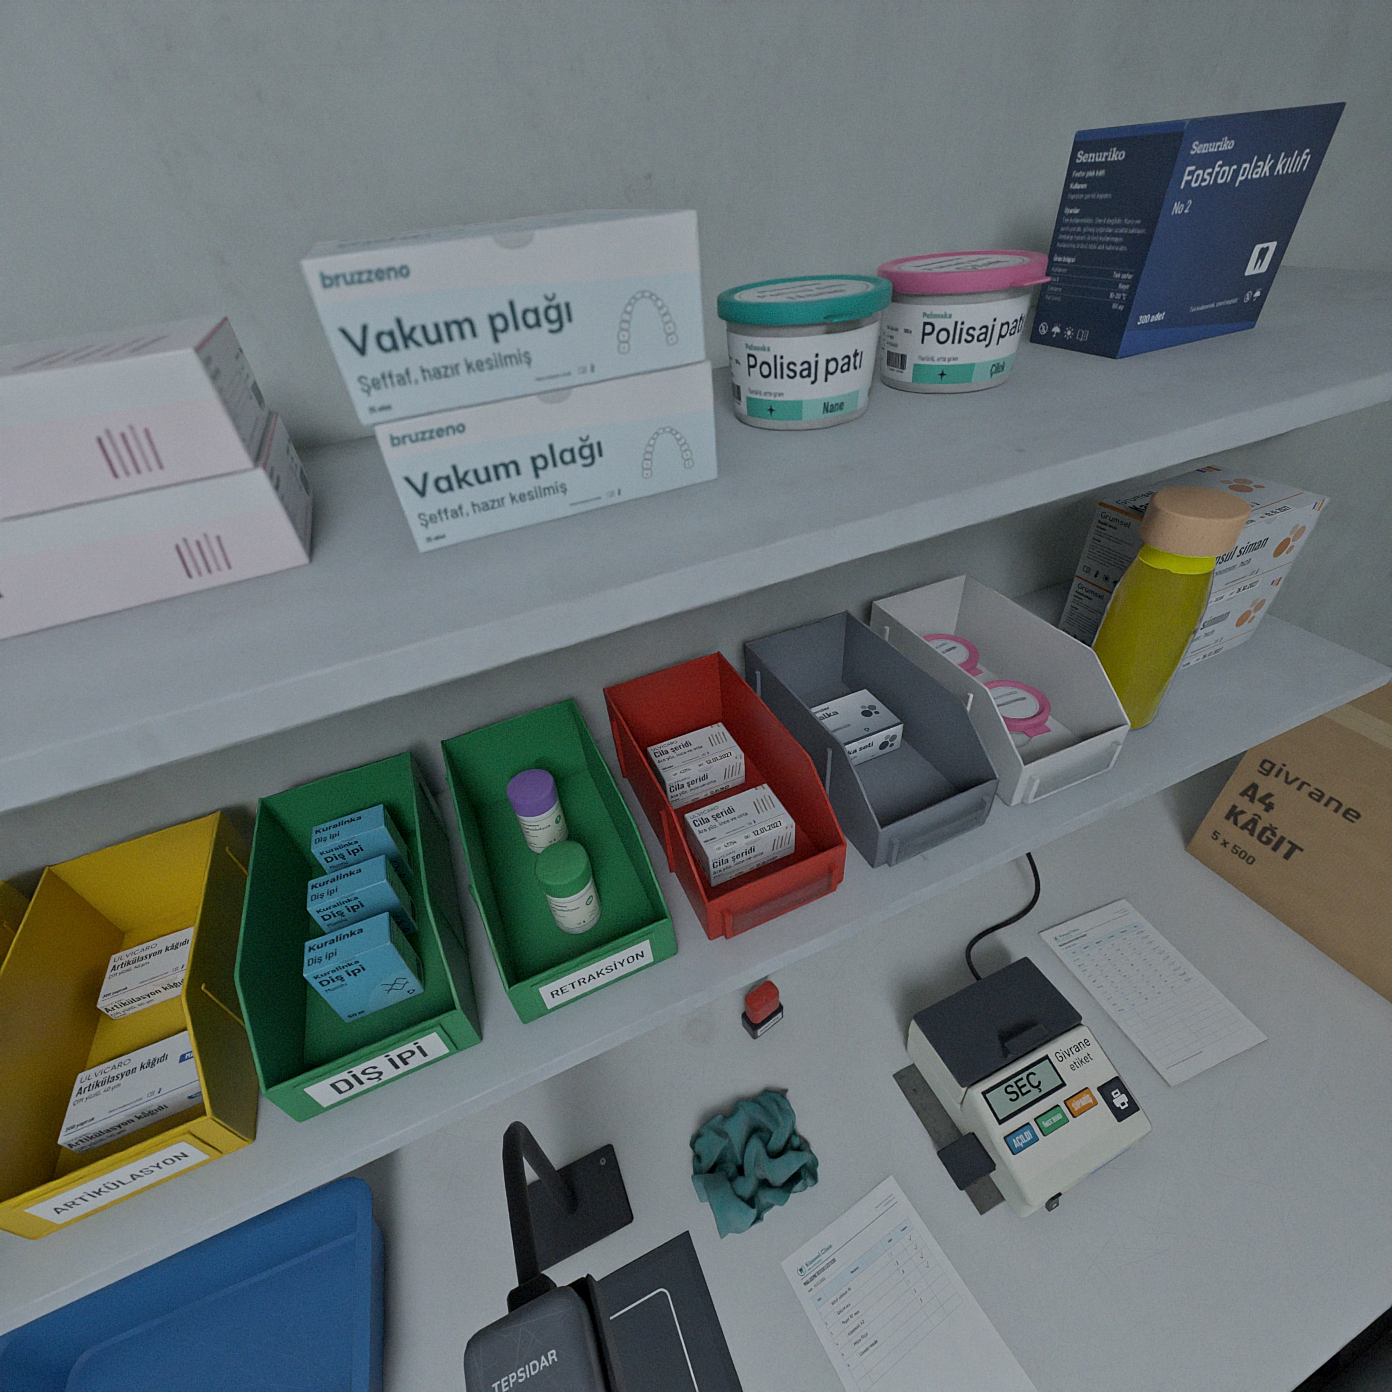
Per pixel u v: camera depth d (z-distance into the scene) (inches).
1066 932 35.65
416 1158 30.09
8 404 7.96
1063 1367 23.29
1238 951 34.29
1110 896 37.35
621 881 19.15
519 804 18.68
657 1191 28.33
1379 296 18.27
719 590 9.69
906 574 26.02
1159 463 12.01
